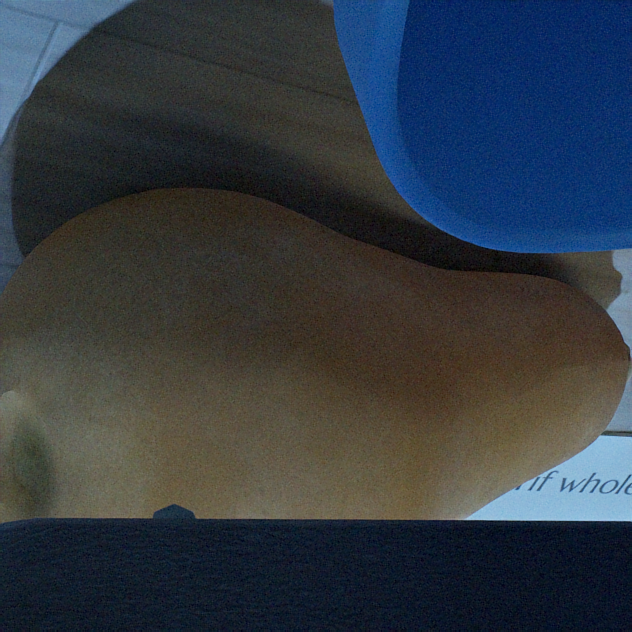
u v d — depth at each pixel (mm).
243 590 55
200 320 184
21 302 196
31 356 192
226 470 181
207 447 181
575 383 241
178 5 203
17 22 197
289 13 210
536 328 237
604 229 108
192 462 181
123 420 182
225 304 185
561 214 108
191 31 206
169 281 187
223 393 181
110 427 183
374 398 192
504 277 246
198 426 181
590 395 244
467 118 112
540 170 111
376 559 57
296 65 216
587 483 317
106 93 209
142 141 217
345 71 220
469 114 113
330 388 187
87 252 194
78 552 58
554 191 110
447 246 253
